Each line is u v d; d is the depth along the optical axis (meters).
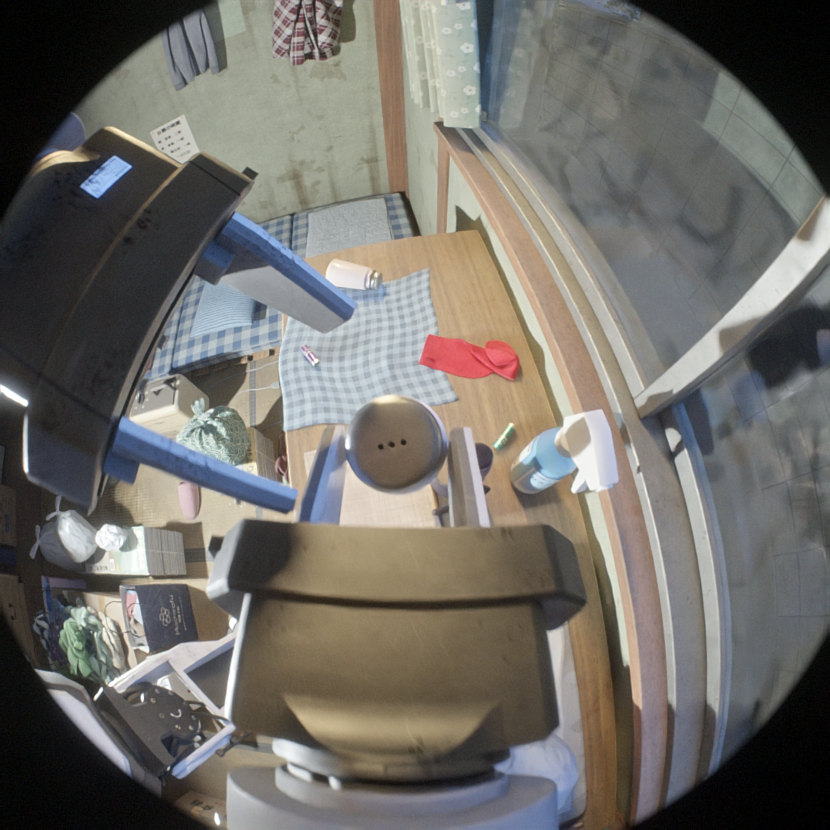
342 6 0.650
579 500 0.570
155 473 1.308
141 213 0.061
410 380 0.620
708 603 0.293
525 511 0.537
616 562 0.371
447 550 0.091
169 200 0.067
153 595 0.893
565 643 0.429
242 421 1.099
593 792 0.314
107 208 0.054
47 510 1.204
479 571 0.086
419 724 0.056
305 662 0.067
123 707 0.203
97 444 0.054
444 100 0.543
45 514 1.194
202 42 0.589
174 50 0.550
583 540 0.516
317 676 0.065
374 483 0.134
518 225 0.548
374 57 0.983
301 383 0.622
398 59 0.981
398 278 0.705
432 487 0.555
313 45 0.798
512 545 0.092
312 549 0.089
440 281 0.700
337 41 0.812
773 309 0.164
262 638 0.070
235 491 0.091
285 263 0.108
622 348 0.406
